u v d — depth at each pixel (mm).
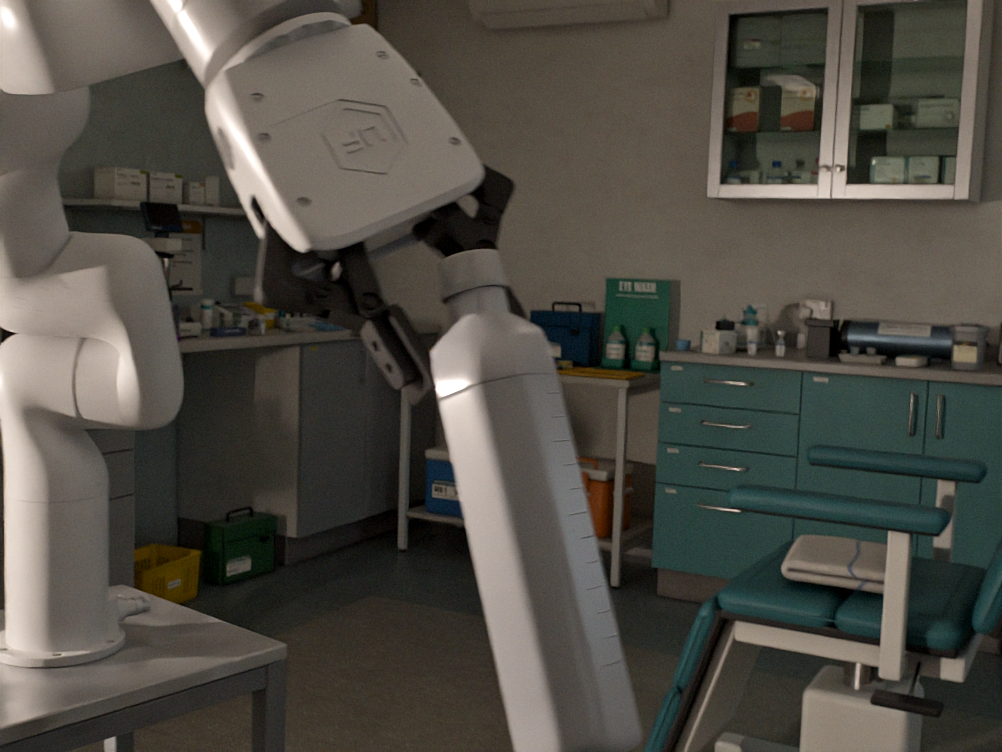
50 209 1013
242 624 3828
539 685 463
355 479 4796
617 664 476
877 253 4355
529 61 4965
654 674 3492
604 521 4452
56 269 1028
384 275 5389
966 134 3885
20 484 1109
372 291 523
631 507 4895
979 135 4010
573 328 4743
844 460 2775
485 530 480
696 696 2497
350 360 4701
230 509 4657
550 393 492
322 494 4604
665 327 4654
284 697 1203
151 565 4173
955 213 4217
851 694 2462
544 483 474
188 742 2905
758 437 4026
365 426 4833
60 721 1012
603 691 464
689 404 4143
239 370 4583
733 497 2269
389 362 525
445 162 544
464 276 514
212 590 4195
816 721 2478
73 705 1022
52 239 1025
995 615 2143
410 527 5259
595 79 4831
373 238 542
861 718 2433
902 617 2157
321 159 522
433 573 4515
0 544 3295
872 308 4378
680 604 4214
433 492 4782
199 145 4751
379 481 4953
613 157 4819
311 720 3066
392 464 5031
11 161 914
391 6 5266
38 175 983
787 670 3564
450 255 570
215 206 4609
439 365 499
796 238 4491
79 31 588
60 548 1115
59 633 1123
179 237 4690
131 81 4409
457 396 489
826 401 3908
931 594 2348
